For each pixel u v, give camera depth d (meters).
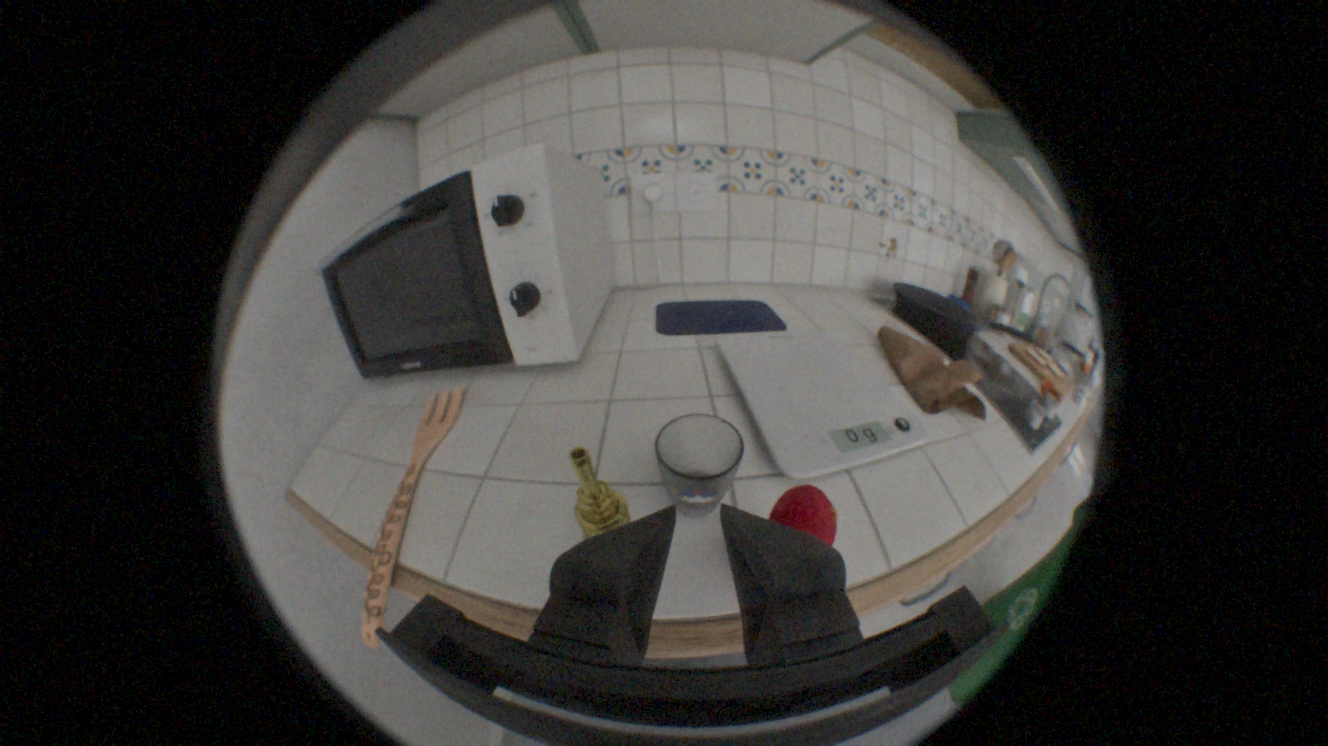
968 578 0.500
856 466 0.194
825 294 0.546
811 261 0.556
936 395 0.220
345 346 0.302
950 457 0.175
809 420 0.219
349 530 0.135
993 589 0.363
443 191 0.194
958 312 0.420
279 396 0.150
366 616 0.071
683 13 0.167
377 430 0.254
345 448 0.222
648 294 0.556
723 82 0.335
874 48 0.153
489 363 0.316
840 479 0.187
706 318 0.434
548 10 0.120
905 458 0.189
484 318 0.282
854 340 0.369
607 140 0.418
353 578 0.213
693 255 0.562
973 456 0.166
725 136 0.411
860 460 0.178
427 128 0.325
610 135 0.412
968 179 0.322
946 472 0.164
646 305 0.503
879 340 0.345
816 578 0.051
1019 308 0.344
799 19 0.127
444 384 0.333
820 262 0.555
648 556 0.082
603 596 0.056
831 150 0.399
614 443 0.238
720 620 0.119
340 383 0.292
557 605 0.055
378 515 0.158
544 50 0.236
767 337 0.342
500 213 0.199
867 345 0.358
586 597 0.057
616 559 0.067
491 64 0.224
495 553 0.153
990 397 0.219
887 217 0.467
